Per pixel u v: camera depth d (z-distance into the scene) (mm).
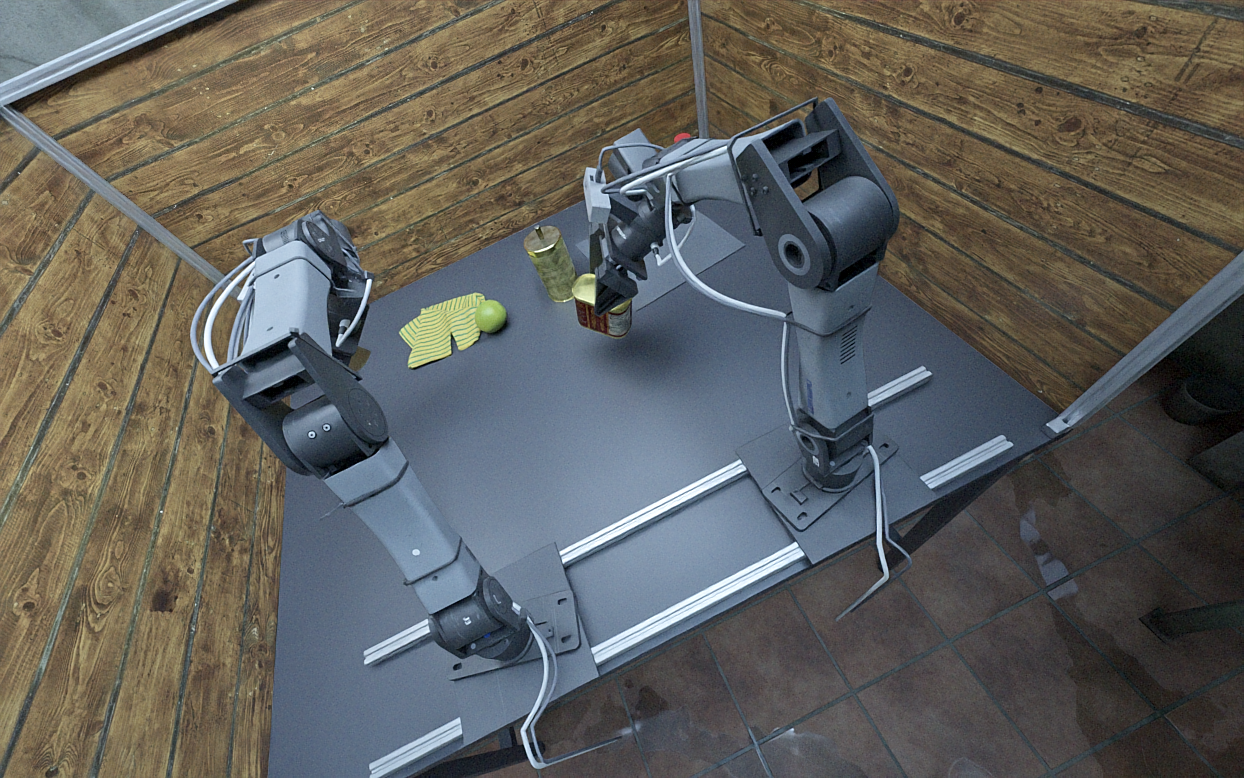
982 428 648
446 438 874
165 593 612
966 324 709
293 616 746
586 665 581
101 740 486
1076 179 488
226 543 730
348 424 424
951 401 680
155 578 609
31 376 584
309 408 427
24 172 704
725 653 1345
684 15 984
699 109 1133
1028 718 1120
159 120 790
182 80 766
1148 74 403
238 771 594
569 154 1105
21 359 582
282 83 816
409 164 988
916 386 699
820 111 360
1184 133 399
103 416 644
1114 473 1358
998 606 1252
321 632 720
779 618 1361
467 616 507
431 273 1190
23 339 595
